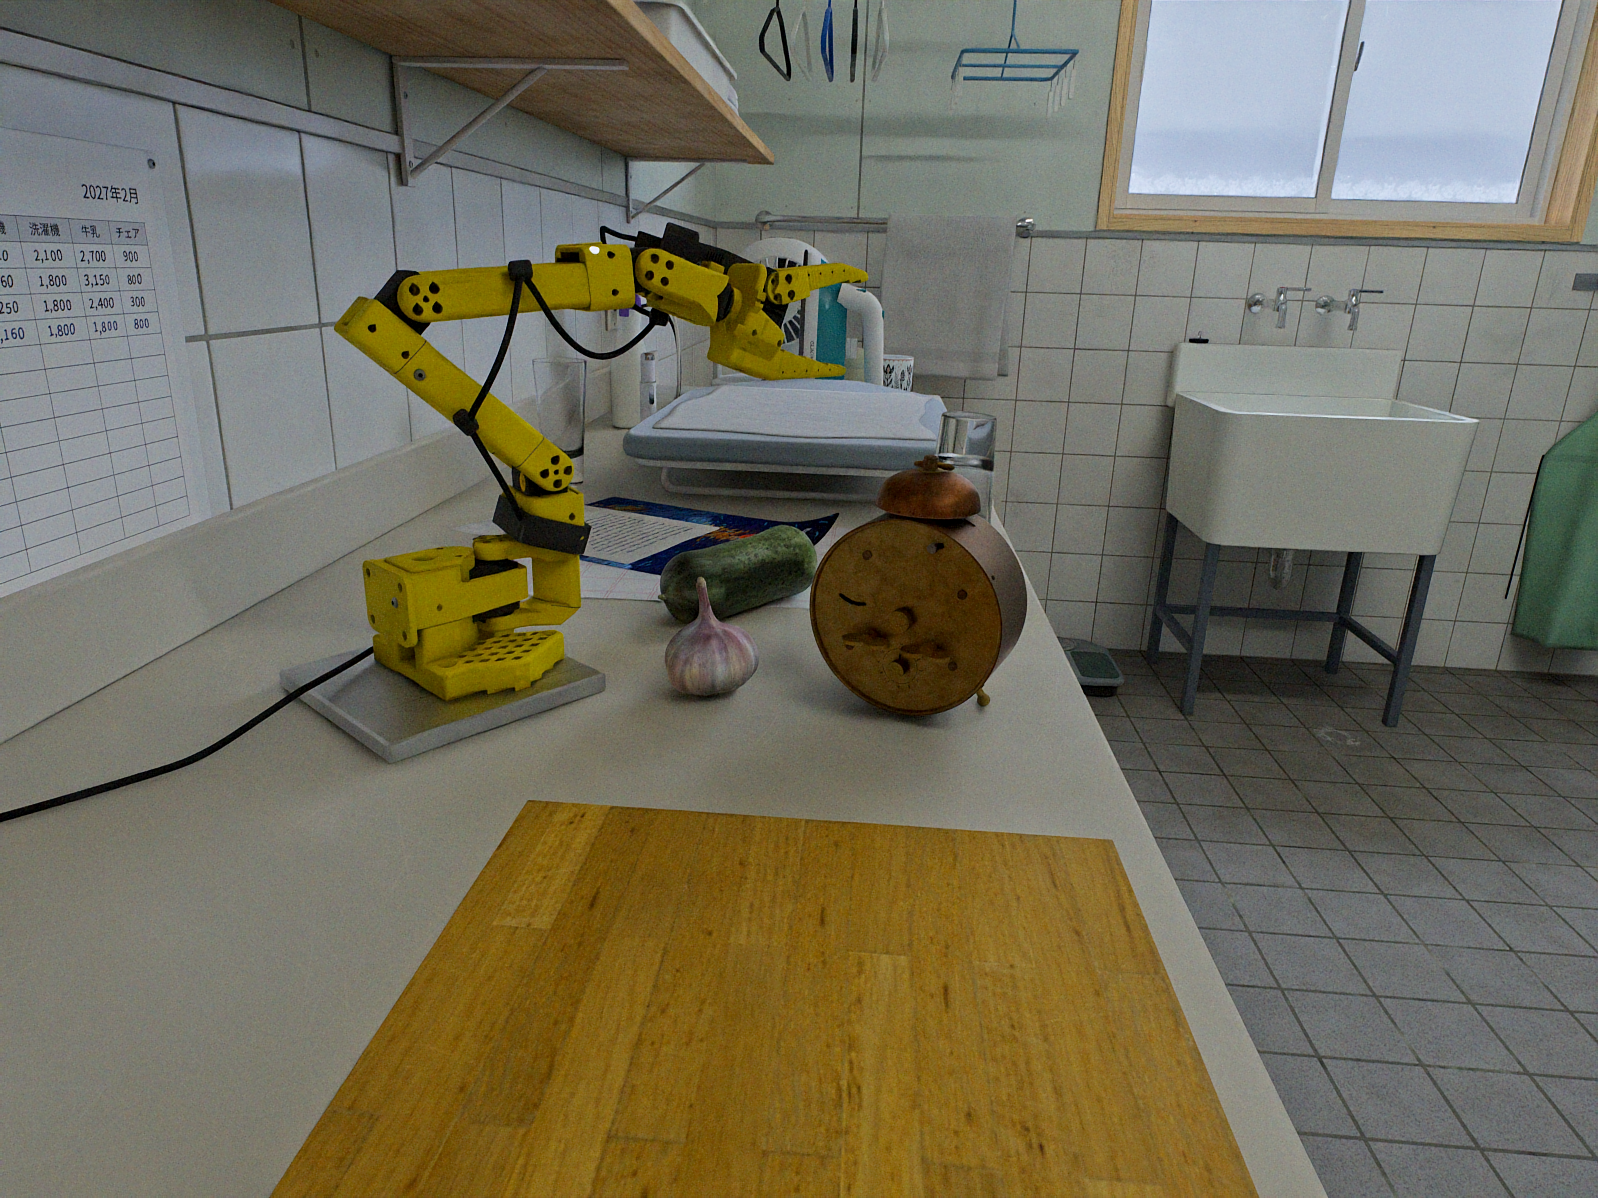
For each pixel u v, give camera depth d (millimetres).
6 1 526
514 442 568
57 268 562
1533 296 2727
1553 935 1813
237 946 380
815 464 1036
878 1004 358
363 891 415
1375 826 2157
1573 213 2651
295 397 809
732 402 1294
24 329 542
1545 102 2706
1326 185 2783
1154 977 376
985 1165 295
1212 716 2671
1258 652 3089
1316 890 1925
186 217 671
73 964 368
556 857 440
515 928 393
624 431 1531
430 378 541
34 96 546
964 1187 288
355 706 555
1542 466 2852
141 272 626
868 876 433
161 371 648
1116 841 467
